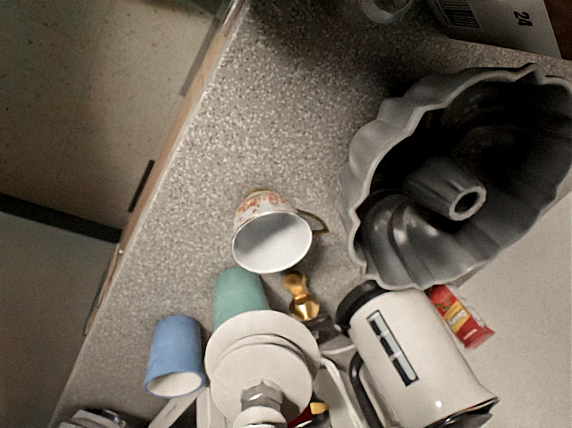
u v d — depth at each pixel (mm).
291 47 262
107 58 983
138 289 398
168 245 365
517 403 450
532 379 446
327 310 526
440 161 306
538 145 314
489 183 373
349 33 265
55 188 1209
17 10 853
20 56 922
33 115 1032
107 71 1006
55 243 1150
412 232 413
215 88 269
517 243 531
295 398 97
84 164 1178
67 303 998
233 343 101
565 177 299
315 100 296
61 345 888
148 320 440
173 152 308
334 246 430
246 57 259
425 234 413
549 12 168
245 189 341
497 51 304
